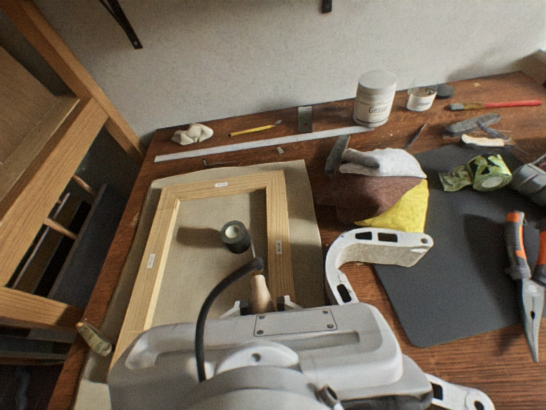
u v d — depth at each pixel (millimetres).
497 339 342
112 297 462
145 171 663
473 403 280
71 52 585
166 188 586
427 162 535
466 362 332
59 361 1175
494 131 541
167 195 572
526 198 453
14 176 481
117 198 907
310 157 603
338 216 474
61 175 526
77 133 578
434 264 408
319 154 604
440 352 343
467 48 653
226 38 606
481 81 677
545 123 556
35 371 1239
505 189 470
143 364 157
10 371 1257
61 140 536
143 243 524
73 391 381
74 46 603
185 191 571
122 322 432
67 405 371
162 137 745
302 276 432
